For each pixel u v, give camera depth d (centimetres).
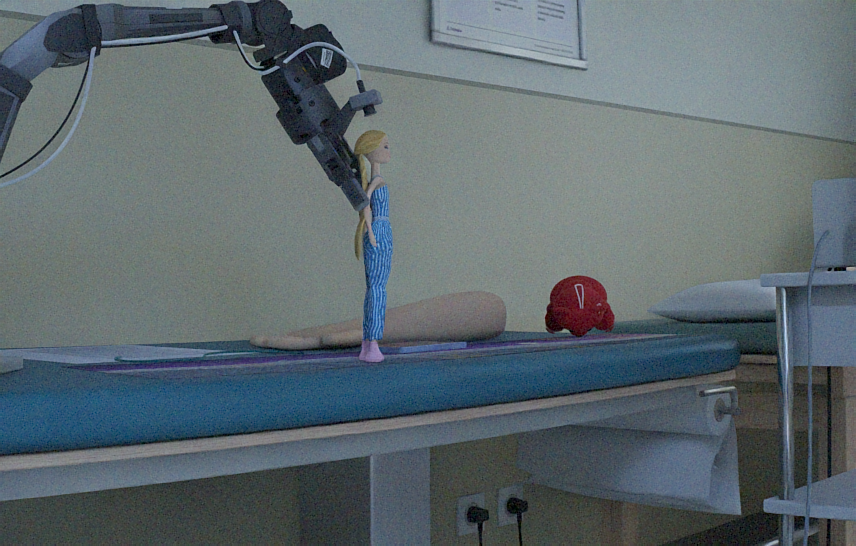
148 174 204.7
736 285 240.9
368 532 168.7
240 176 217.8
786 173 356.5
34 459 109.8
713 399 203.1
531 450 234.3
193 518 202.5
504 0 272.5
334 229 231.4
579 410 174.3
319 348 177.9
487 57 267.2
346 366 141.2
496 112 267.1
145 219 203.3
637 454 213.9
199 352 170.8
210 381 124.2
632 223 297.9
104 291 196.3
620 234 294.0
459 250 254.2
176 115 209.9
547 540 264.0
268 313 218.5
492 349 171.1
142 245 202.3
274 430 129.3
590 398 166.6
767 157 349.2
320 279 227.7
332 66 157.5
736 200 334.1
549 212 275.9
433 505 241.2
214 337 210.0
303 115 151.9
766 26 357.8
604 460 219.2
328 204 231.1
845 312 167.5
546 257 273.5
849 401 213.9
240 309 214.4
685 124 319.6
